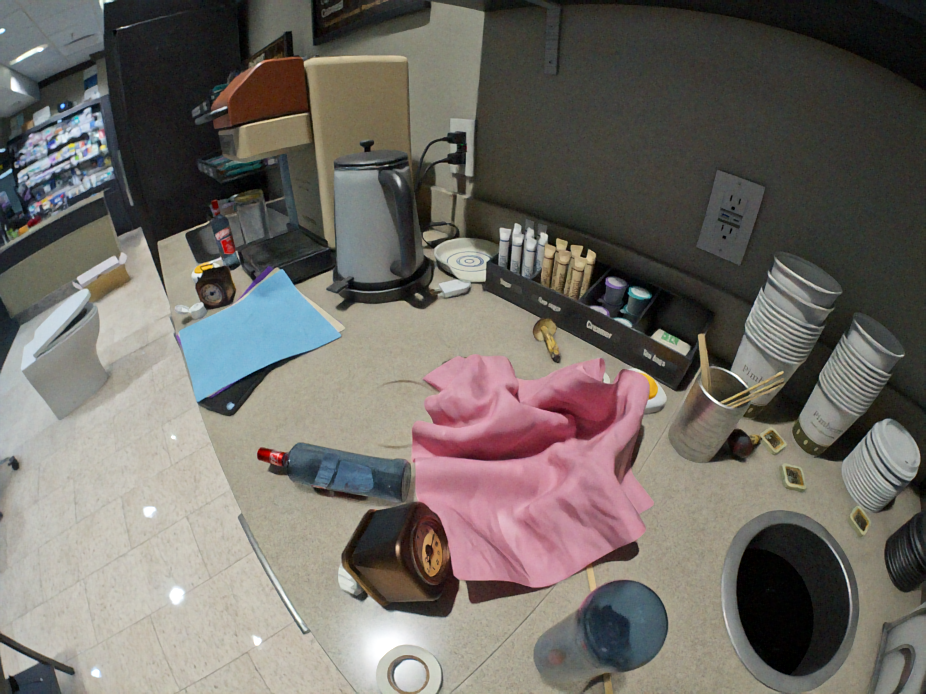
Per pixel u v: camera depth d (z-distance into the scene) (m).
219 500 1.197
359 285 0.579
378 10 0.643
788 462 0.326
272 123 0.469
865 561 0.201
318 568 0.262
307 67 0.462
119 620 0.718
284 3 0.896
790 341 0.297
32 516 0.879
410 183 0.540
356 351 0.489
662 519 0.295
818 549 0.243
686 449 0.342
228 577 0.965
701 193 0.420
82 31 1.624
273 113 0.463
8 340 1.984
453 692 0.191
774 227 0.361
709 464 0.339
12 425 1.248
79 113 2.799
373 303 0.586
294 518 0.297
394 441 0.373
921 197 0.181
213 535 1.078
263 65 0.410
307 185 0.625
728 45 0.291
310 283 0.643
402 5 0.586
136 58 0.871
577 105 0.489
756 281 0.410
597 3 0.371
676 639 0.206
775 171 0.329
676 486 0.322
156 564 0.934
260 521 0.290
